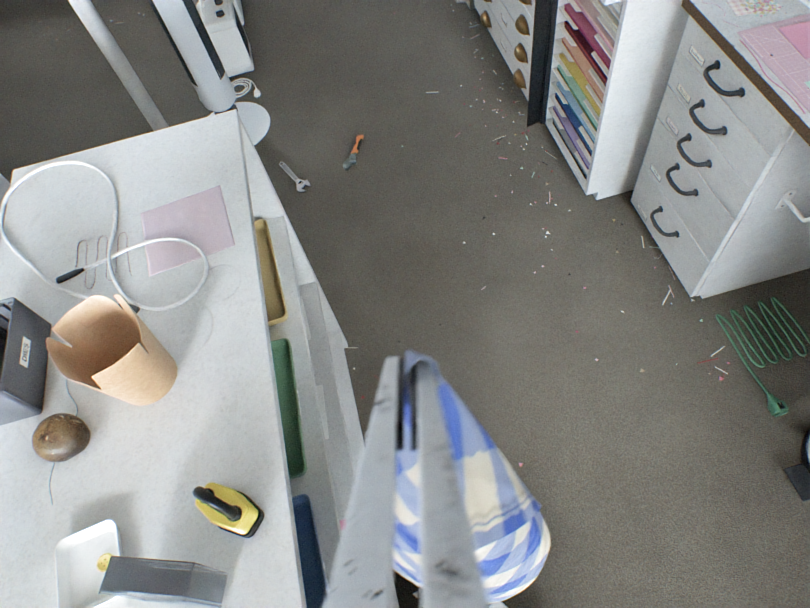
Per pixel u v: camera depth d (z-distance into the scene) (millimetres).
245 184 898
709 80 1223
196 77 2065
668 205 1619
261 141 2289
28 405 709
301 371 1018
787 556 1327
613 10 1390
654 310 1691
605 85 1558
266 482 649
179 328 773
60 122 2518
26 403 706
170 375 715
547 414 1571
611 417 1544
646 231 1837
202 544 622
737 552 1344
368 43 2530
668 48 1446
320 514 886
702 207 1457
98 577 617
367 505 112
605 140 1671
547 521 1431
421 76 2369
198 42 1965
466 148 2126
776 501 1389
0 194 974
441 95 2294
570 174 1999
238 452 671
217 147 950
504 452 1532
